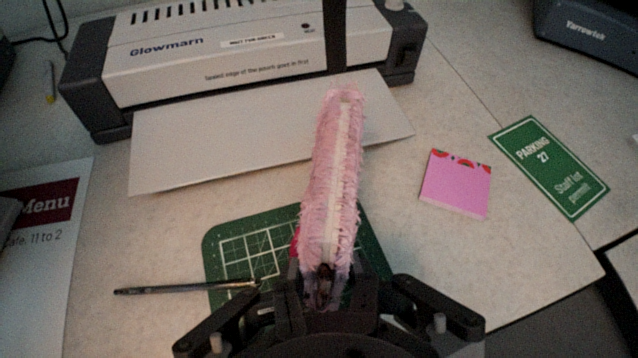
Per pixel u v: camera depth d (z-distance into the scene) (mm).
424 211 363
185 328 286
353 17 404
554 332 440
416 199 372
